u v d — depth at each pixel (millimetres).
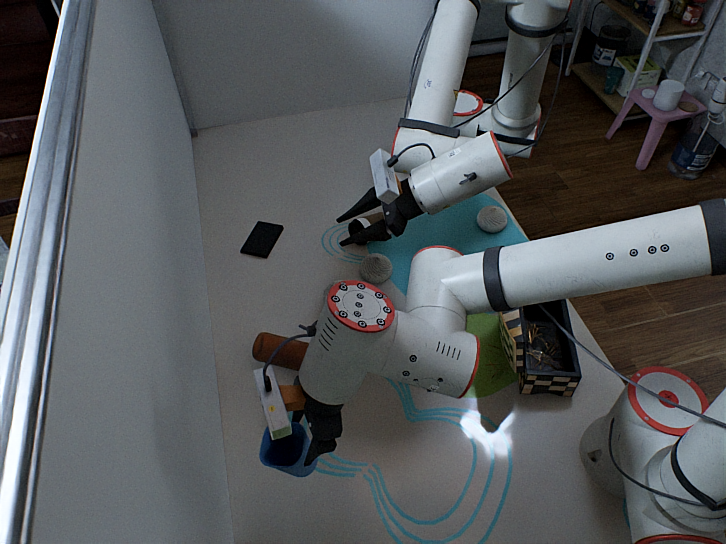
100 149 600
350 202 1458
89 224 507
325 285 1269
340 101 1747
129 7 1008
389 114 1732
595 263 613
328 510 938
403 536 910
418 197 856
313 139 1645
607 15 3329
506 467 986
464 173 822
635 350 2011
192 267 1100
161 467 572
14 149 1507
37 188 393
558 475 976
